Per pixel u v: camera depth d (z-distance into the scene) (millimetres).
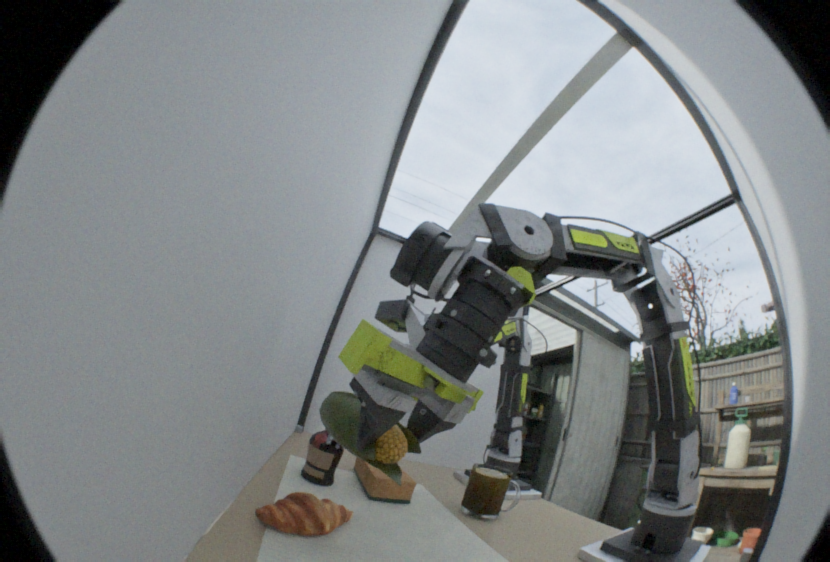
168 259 65
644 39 96
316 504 216
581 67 214
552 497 1521
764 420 599
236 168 85
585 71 216
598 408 1845
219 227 94
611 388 1946
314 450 350
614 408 1916
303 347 428
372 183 455
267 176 116
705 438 1131
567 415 1747
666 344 241
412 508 362
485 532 312
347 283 746
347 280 735
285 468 345
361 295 773
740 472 472
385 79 193
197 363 108
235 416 181
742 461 536
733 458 611
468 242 211
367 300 776
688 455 184
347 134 200
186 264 78
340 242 418
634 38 110
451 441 764
